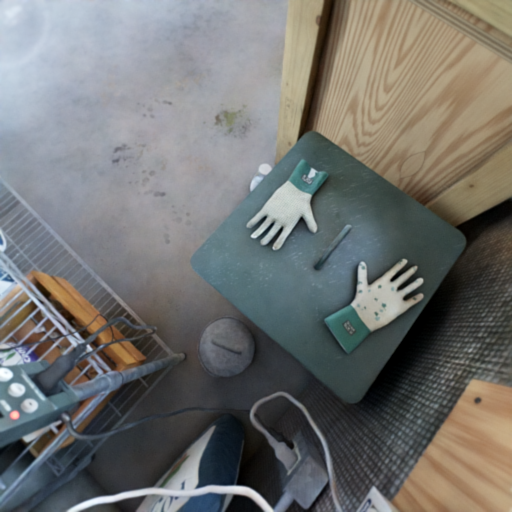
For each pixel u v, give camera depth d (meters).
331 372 0.498
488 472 0.237
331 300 0.520
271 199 0.558
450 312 0.519
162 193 1.139
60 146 1.190
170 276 1.056
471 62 0.481
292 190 0.567
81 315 0.773
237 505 0.701
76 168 1.164
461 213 0.687
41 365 0.336
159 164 1.171
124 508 0.876
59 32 1.342
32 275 0.785
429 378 0.430
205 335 0.854
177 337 1.002
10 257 1.070
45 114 1.228
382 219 0.562
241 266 0.538
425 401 0.398
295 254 0.540
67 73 1.283
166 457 0.910
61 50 1.315
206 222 1.110
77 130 1.209
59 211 1.117
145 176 1.157
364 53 0.598
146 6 1.385
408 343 0.571
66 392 0.331
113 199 1.131
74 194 1.136
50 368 0.315
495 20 0.396
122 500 0.881
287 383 0.967
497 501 0.216
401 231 0.556
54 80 1.273
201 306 1.029
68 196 1.133
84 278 1.052
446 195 0.678
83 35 1.338
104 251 1.078
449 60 0.501
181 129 1.214
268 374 0.974
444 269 0.547
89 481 0.869
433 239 0.555
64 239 1.089
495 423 0.264
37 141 1.195
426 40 0.502
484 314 0.431
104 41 1.330
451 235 0.562
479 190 0.608
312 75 0.708
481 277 0.513
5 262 1.065
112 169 1.164
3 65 1.292
